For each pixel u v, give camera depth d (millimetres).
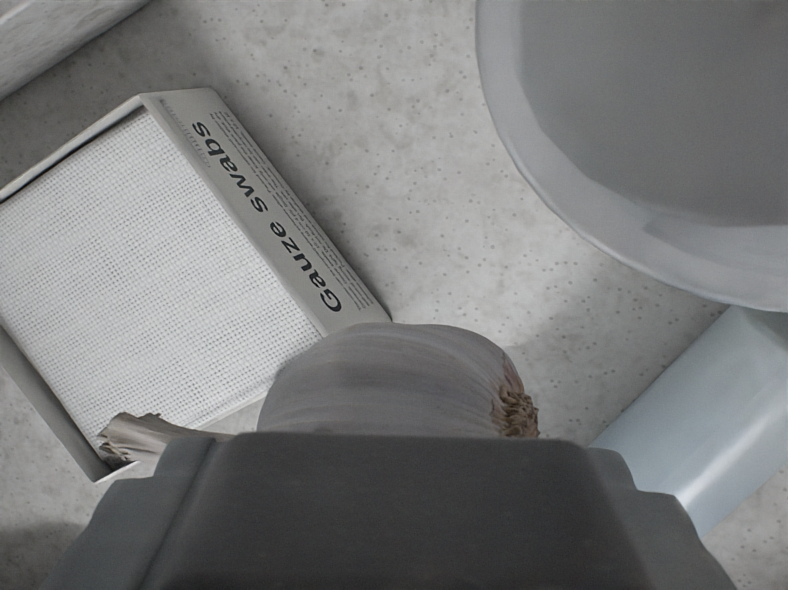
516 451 102
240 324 373
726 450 309
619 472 183
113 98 409
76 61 411
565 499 91
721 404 306
